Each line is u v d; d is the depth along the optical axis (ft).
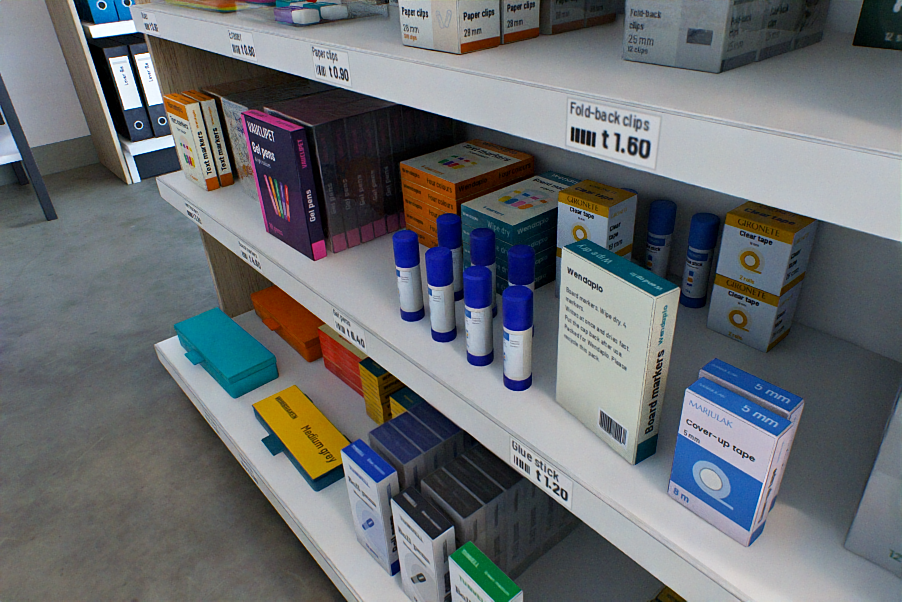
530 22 1.752
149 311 5.049
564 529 2.544
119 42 7.303
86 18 7.019
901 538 1.220
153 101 7.428
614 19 1.955
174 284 5.413
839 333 1.937
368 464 2.286
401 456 2.312
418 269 2.063
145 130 7.520
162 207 6.928
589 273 1.454
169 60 3.358
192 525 3.219
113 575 2.991
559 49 1.628
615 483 1.499
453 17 1.589
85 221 6.696
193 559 3.045
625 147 1.197
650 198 2.285
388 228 2.728
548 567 2.469
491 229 2.163
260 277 4.180
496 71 1.441
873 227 0.918
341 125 2.402
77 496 3.423
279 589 2.886
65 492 3.452
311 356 3.671
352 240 2.629
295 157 2.332
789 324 1.938
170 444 3.733
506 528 2.250
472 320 1.832
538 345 1.988
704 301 2.117
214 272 3.958
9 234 6.499
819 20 1.493
